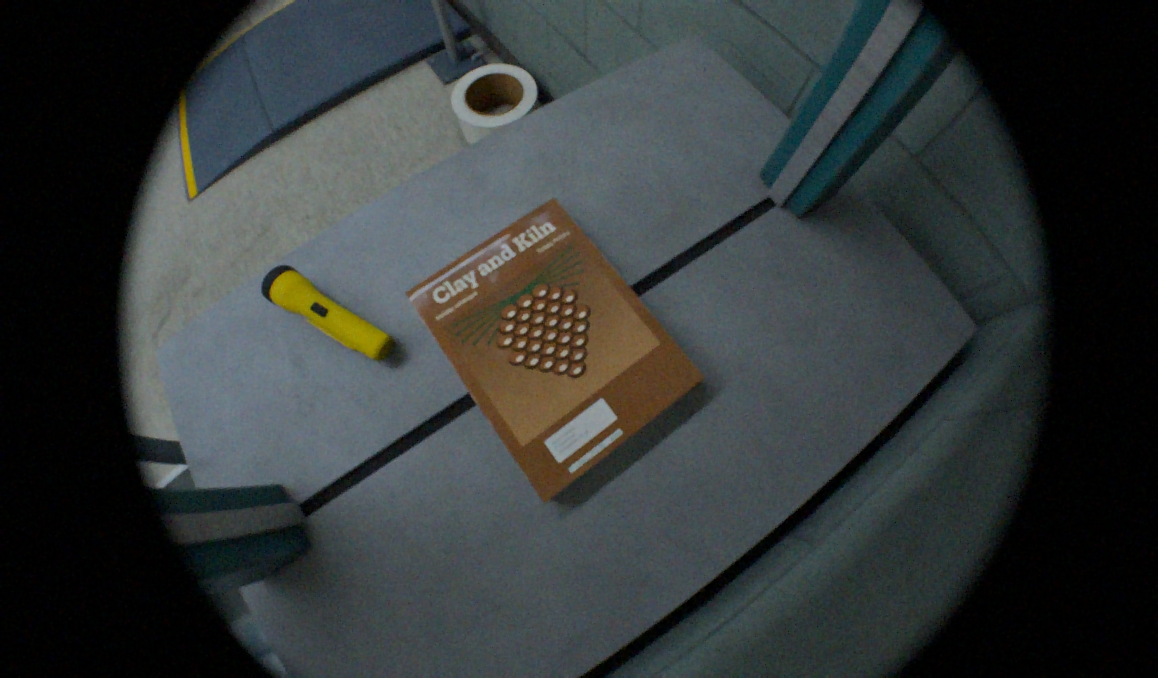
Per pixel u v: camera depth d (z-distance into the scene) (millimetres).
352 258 480
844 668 212
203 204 1413
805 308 463
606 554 390
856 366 443
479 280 438
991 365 412
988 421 329
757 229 492
